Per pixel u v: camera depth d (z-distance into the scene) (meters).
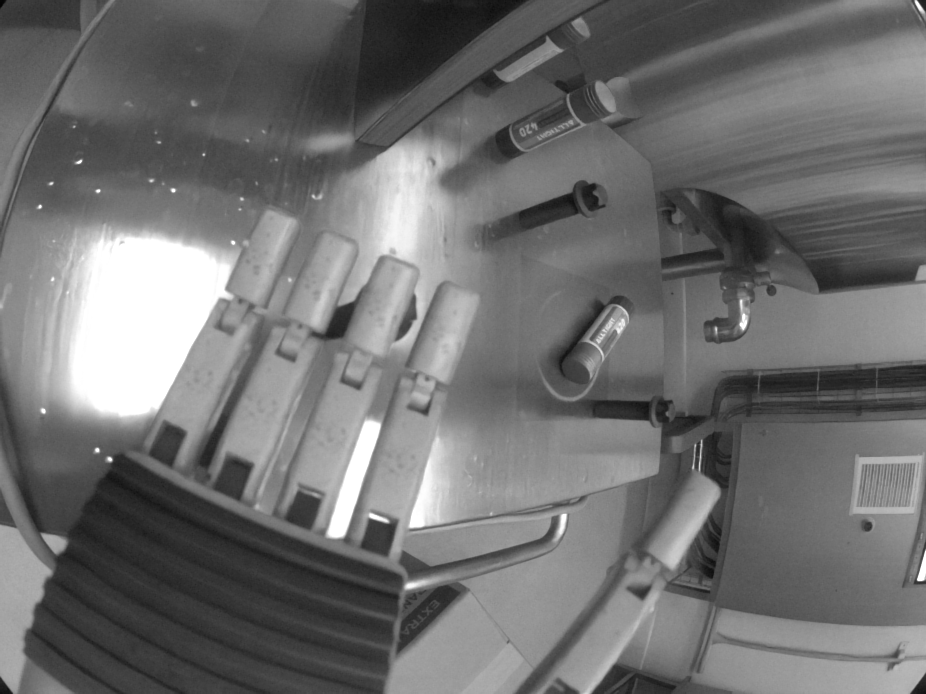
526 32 0.141
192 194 0.171
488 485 0.276
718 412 1.809
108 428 0.141
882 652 0.788
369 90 0.213
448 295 0.126
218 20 0.170
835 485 1.095
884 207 0.518
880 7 0.274
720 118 0.674
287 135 0.202
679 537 0.100
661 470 2.105
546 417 0.315
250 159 0.190
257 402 0.104
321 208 0.215
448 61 0.162
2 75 0.427
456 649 0.657
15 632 0.398
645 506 2.113
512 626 1.448
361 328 0.120
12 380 0.109
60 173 0.124
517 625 1.465
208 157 0.175
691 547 1.605
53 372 0.125
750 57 0.560
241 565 0.071
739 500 1.414
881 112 0.405
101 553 0.055
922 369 1.050
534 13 0.129
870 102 0.413
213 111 0.175
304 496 0.101
